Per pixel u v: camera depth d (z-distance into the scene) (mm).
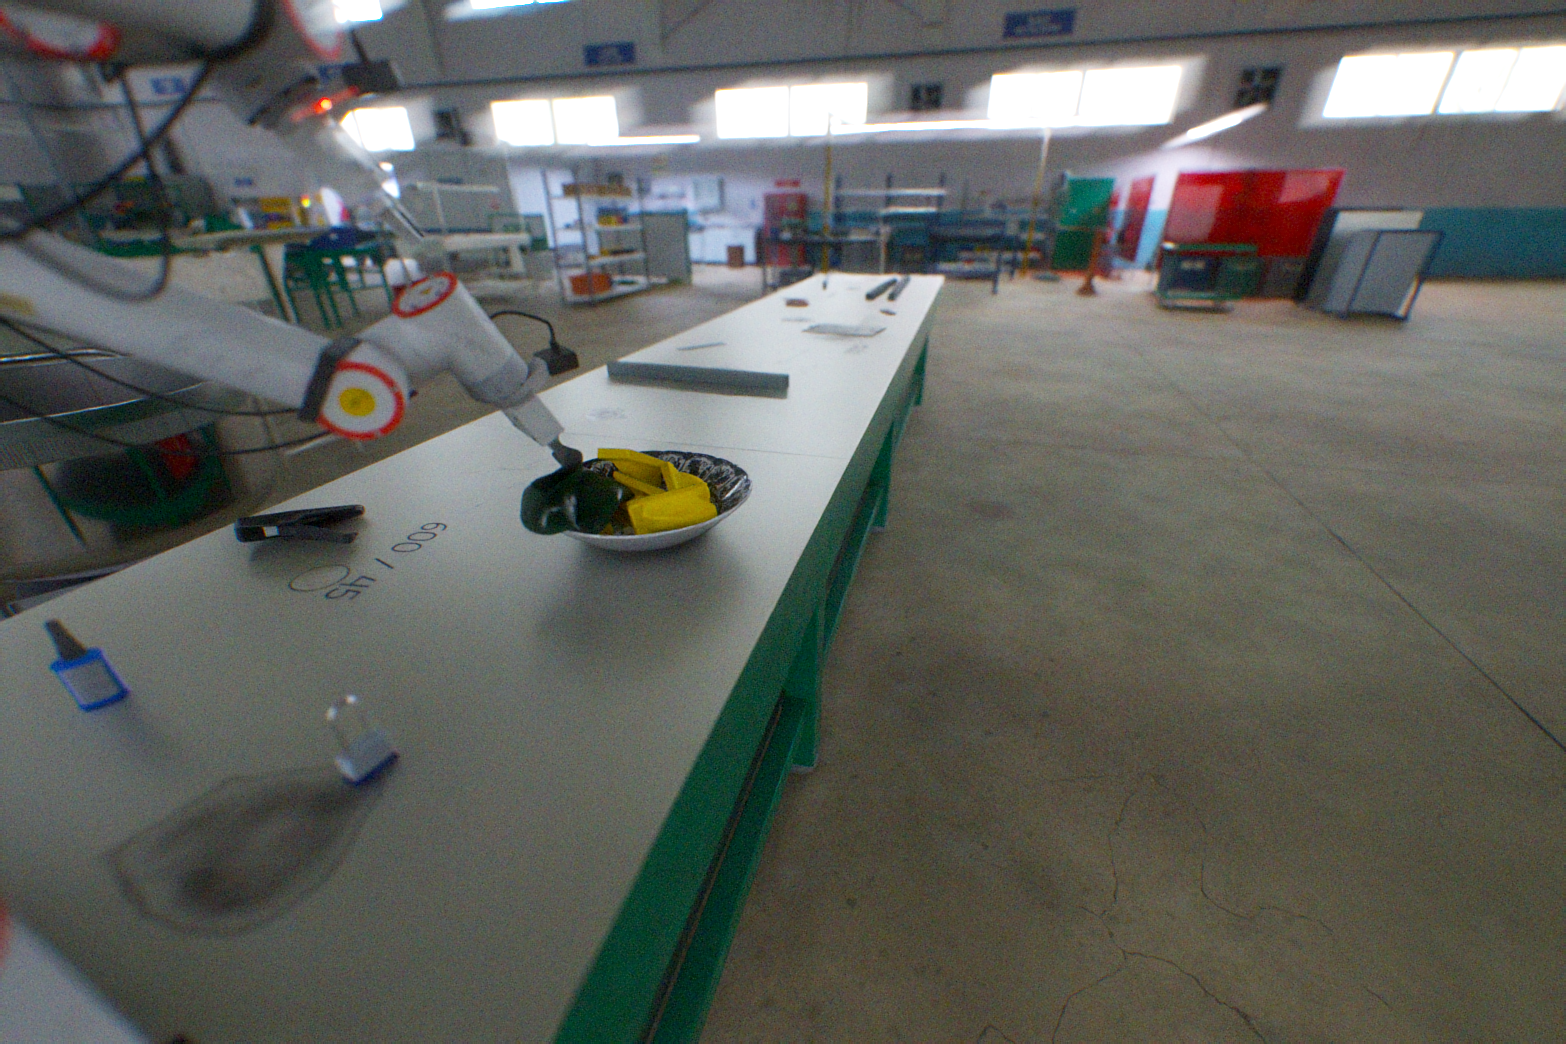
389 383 603
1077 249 13214
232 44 416
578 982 431
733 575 907
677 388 1849
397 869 506
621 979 509
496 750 616
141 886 494
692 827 635
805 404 1692
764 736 1301
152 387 2115
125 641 775
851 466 1380
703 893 1008
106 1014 270
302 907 478
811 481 1217
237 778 587
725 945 966
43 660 743
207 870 505
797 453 1355
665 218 11216
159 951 450
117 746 623
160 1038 403
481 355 730
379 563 943
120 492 1603
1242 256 9858
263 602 851
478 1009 417
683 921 646
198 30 381
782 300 3586
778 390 1823
